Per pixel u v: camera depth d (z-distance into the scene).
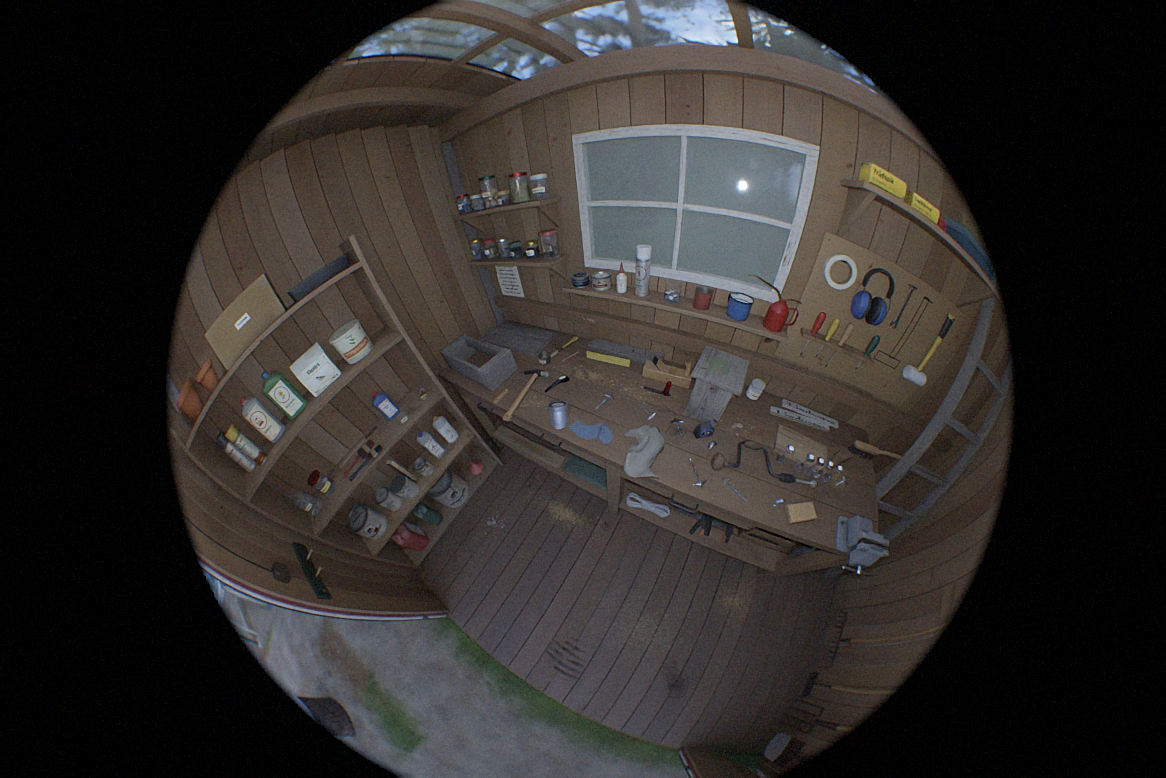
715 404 0.815
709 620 1.002
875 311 0.458
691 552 1.287
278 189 0.259
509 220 1.028
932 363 0.400
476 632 1.028
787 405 0.900
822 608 0.849
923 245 0.249
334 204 0.511
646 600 1.134
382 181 0.631
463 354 1.308
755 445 0.784
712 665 0.818
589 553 1.350
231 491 0.268
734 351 0.909
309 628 0.725
